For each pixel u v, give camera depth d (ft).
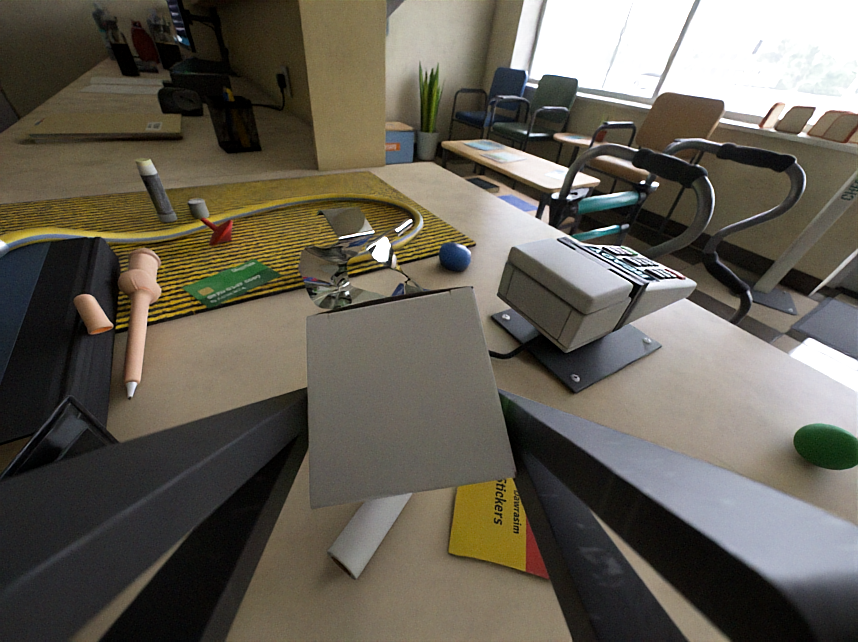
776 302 6.194
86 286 0.900
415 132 12.107
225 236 1.353
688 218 7.910
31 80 7.175
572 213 3.108
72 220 1.456
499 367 1.009
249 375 0.907
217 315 1.082
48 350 0.729
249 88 5.120
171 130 2.590
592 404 0.929
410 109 11.532
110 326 0.800
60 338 0.757
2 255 0.939
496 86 11.128
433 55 10.875
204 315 1.077
